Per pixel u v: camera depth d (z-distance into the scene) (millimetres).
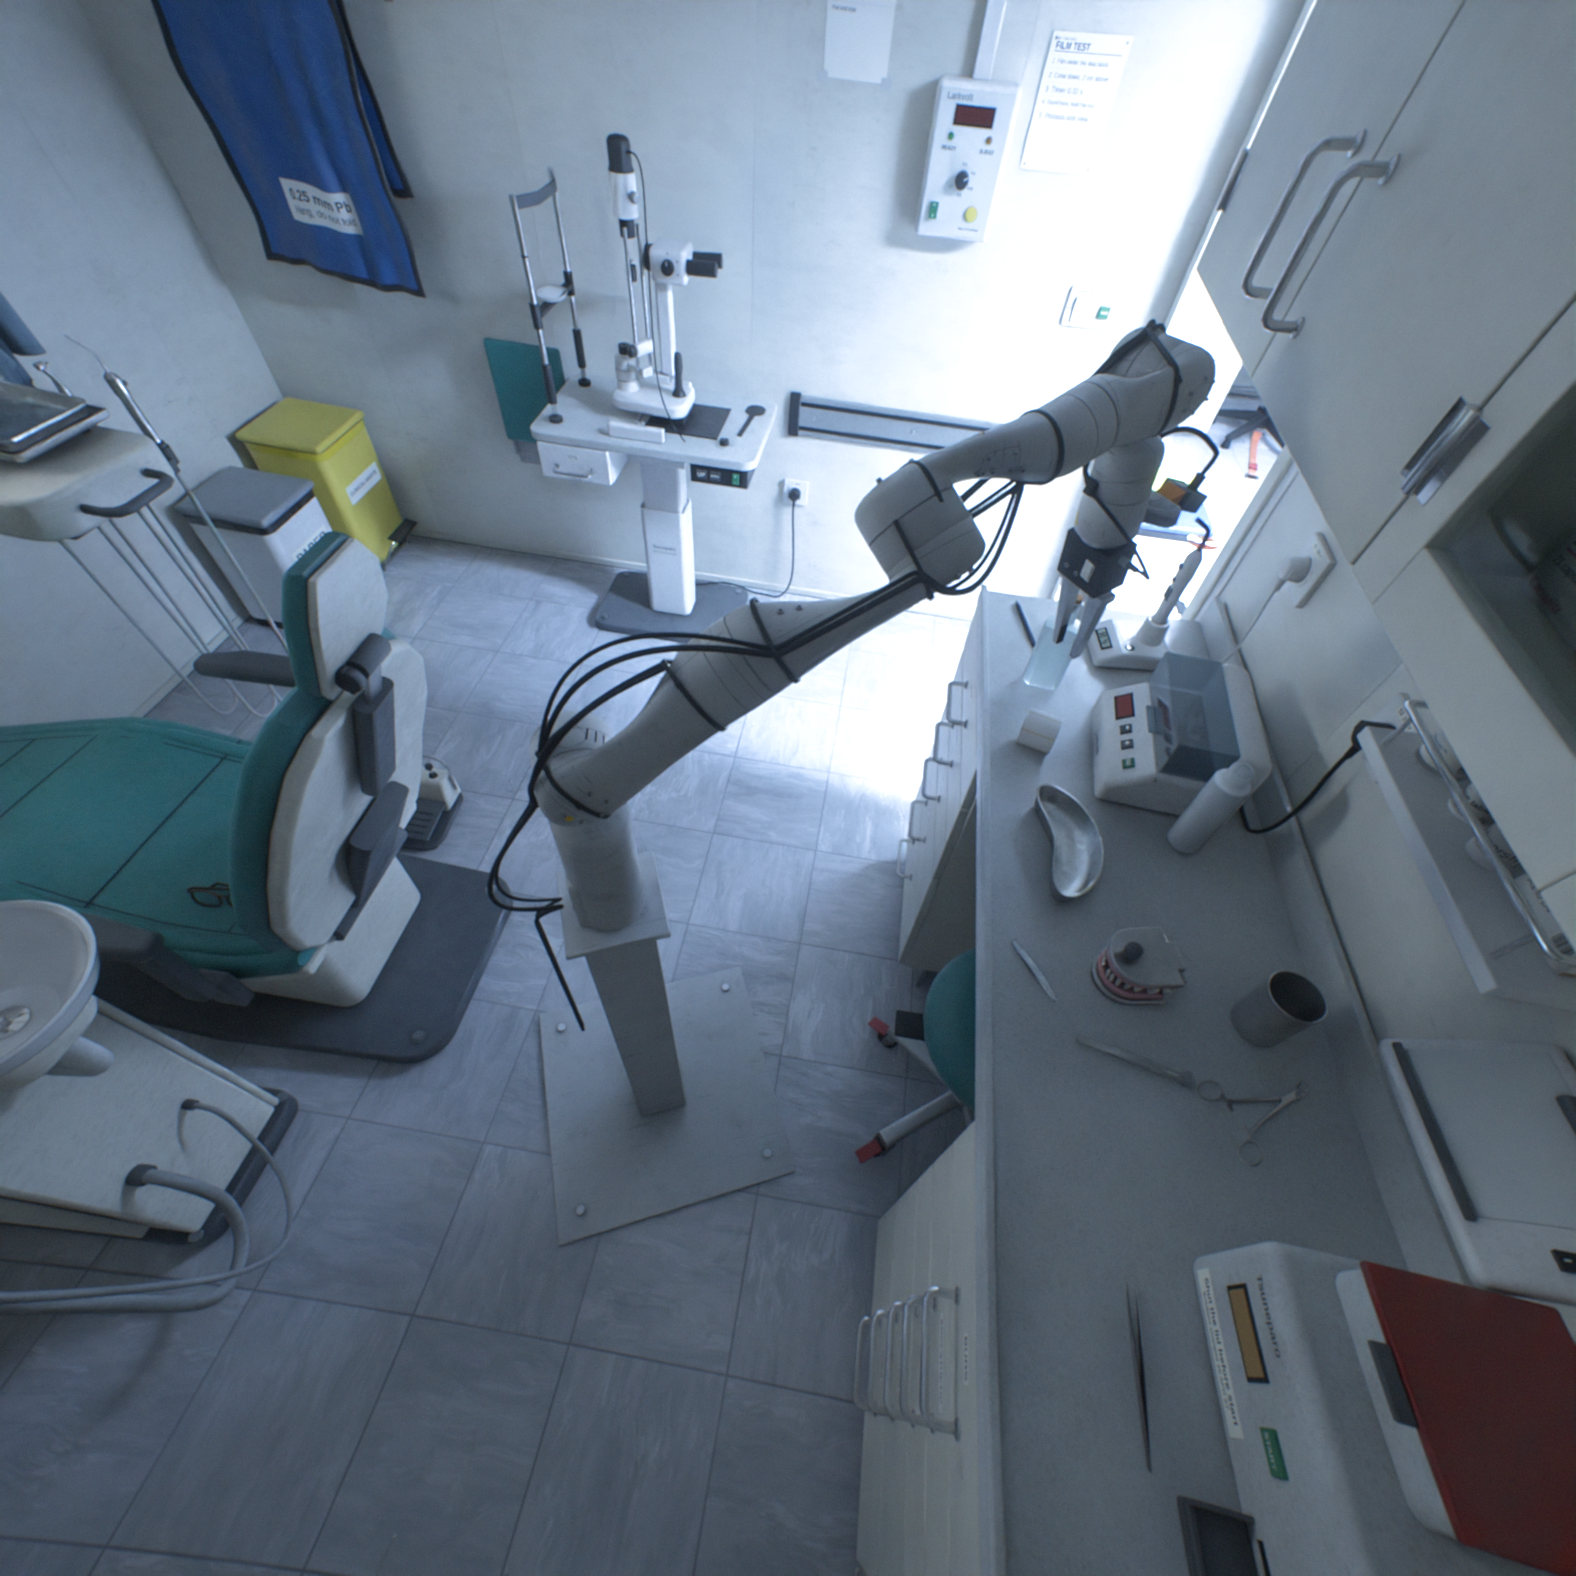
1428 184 605
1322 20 837
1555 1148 639
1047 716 1175
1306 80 840
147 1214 1302
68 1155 1145
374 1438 1299
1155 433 743
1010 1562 628
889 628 2778
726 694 695
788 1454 1314
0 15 1800
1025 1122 842
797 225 1973
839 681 2577
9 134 1822
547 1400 1338
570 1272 1454
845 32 1704
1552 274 476
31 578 1939
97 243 2001
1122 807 1148
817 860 2104
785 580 2836
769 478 2526
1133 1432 683
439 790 2043
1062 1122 845
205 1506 1250
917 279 2022
